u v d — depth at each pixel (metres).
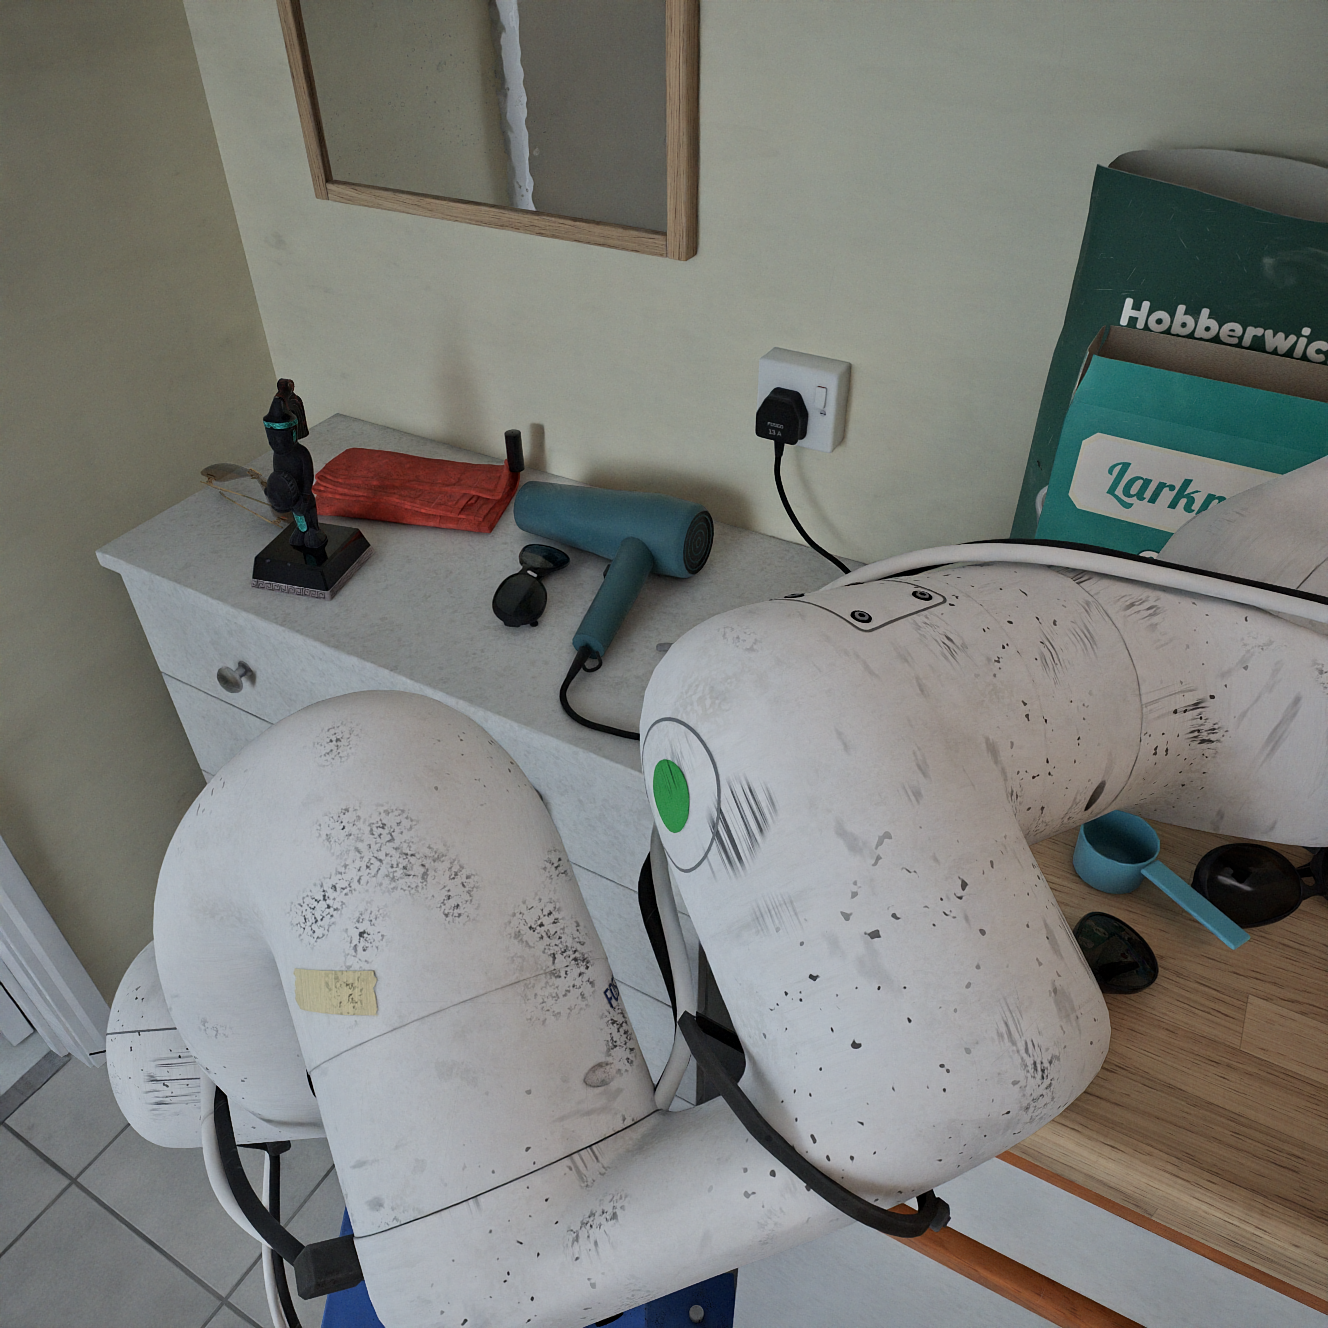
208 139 1.256
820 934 0.221
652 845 0.307
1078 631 0.276
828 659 0.240
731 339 1.065
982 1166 0.643
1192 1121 0.556
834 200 0.931
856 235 0.939
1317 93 0.713
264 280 1.366
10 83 1.039
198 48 1.198
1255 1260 0.527
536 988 0.254
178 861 0.283
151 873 1.548
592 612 1.007
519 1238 0.227
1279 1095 0.567
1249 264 0.664
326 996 0.252
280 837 0.265
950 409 0.989
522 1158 0.235
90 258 1.174
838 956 0.218
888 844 0.222
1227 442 0.615
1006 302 0.906
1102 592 0.291
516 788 0.285
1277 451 0.604
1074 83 0.785
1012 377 0.941
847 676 0.237
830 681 0.236
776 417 1.022
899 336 0.973
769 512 1.166
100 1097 1.521
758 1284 0.942
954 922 0.217
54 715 1.320
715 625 0.257
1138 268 0.697
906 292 0.946
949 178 0.871
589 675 0.995
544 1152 0.236
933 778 0.231
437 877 0.256
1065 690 0.265
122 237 1.200
